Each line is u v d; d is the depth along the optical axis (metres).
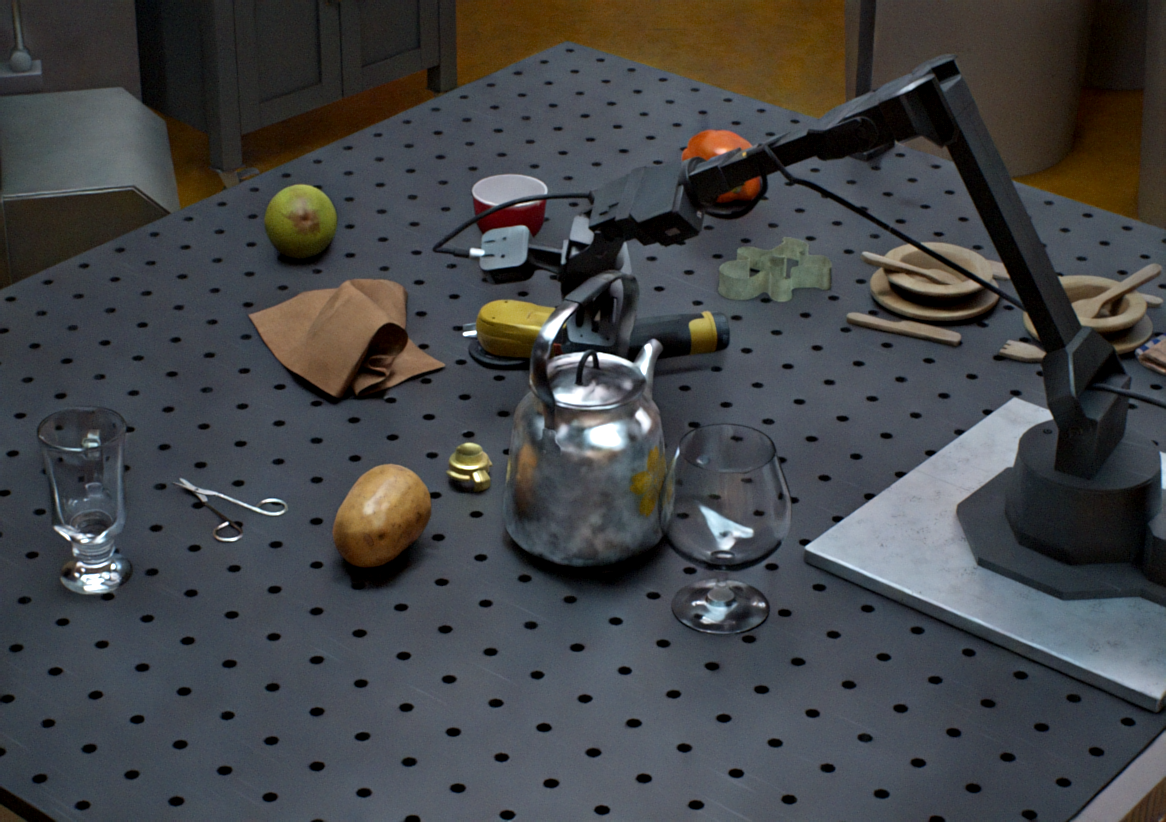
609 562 2.175
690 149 2.833
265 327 2.562
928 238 2.761
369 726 1.996
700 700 2.027
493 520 2.260
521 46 5.267
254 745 1.973
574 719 2.005
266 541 2.228
